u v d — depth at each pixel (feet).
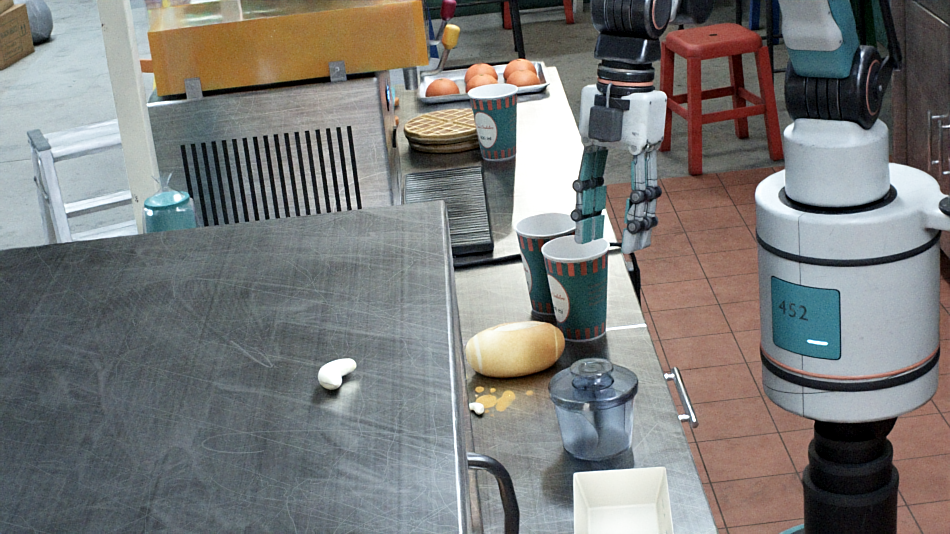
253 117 7.812
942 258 15.194
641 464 5.902
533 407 6.438
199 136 7.837
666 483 5.493
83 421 2.762
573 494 5.748
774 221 7.907
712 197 17.495
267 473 2.516
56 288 3.401
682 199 17.534
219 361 2.947
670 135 19.114
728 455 12.046
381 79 8.060
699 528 5.435
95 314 3.234
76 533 2.391
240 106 7.789
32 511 2.469
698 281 15.305
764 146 18.994
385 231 3.520
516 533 3.807
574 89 22.245
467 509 2.445
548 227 7.396
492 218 8.606
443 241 3.424
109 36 7.224
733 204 17.216
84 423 2.754
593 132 5.673
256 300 3.215
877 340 7.865
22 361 3.042
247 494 2.457
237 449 2.604
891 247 7.697
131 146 7.418
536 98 10.766
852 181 7.707
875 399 7.984
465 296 7.614
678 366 13.597
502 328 6.738
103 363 2.993
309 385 2.809
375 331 3.004
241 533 2.346
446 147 9.781
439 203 3.659
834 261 7.736
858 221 7.639
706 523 5.460
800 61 7.538
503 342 6.670
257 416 2.713
